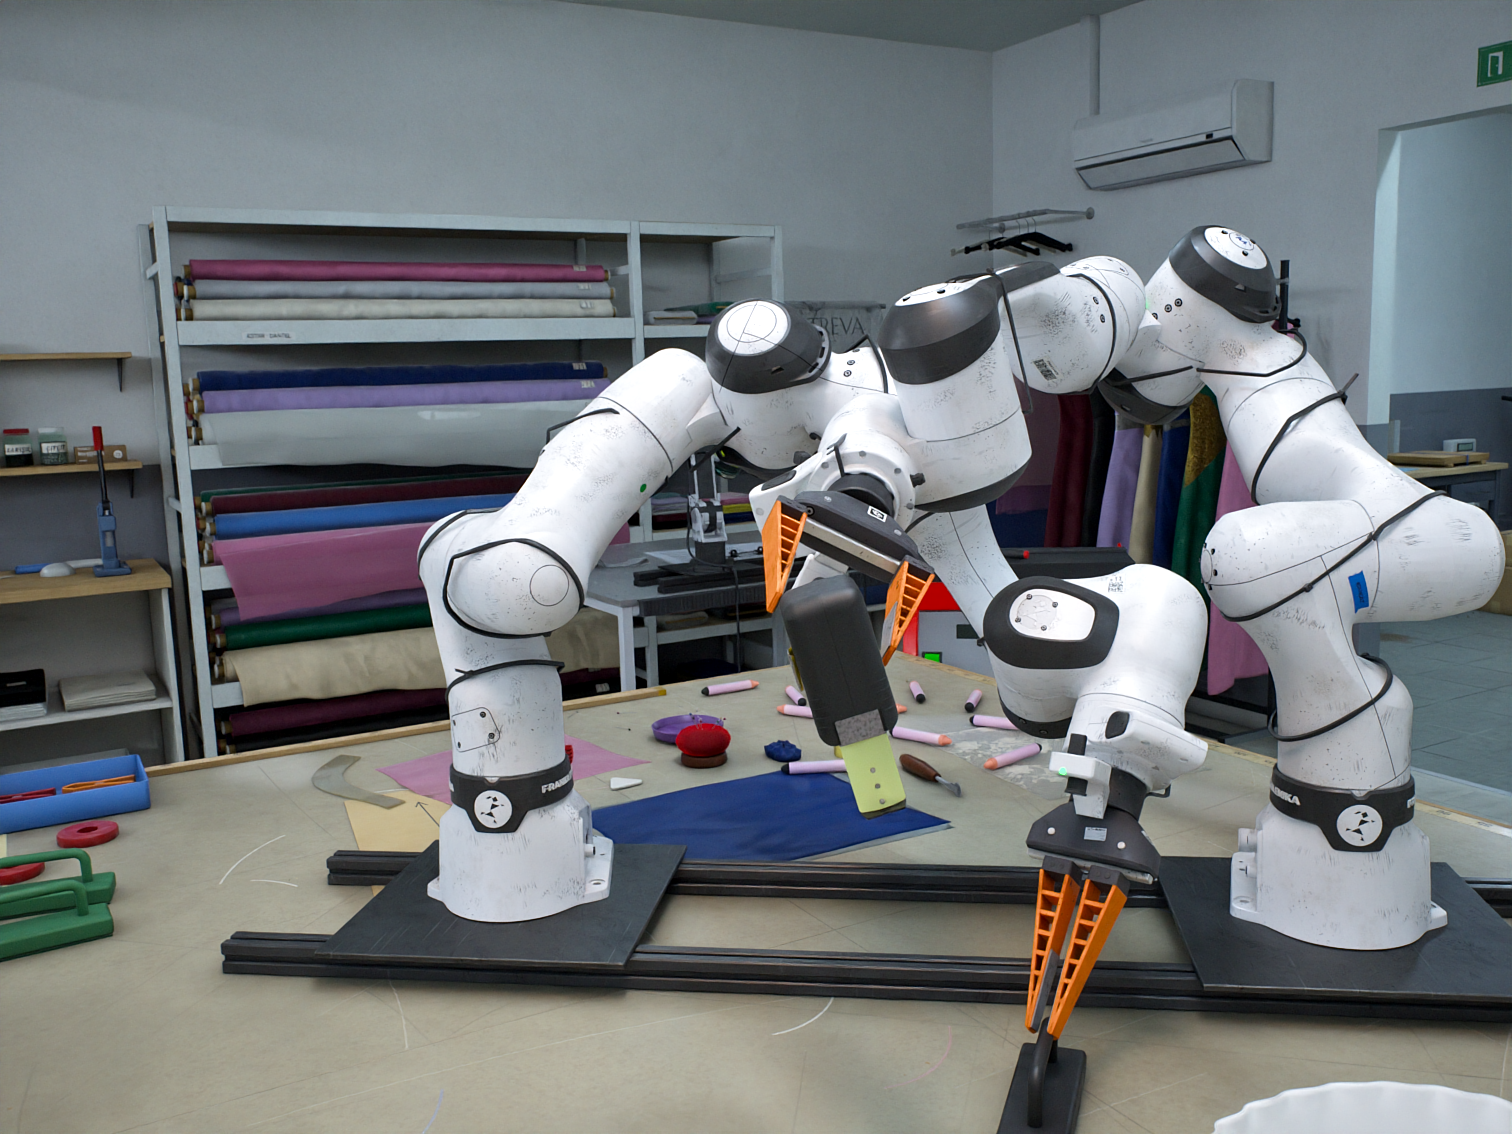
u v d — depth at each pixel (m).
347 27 4.644
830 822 1.611
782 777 1.794
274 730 4.413
